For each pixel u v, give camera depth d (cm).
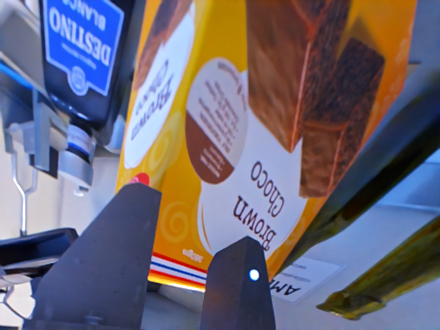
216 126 6.0
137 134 7.6
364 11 6.2
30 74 27.1
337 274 26.9
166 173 6.0
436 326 22.5
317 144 8.8
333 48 6.4
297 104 7.0
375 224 23.4
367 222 23.7
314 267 28.3
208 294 9.5
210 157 6.5
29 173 61.6
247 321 7.8
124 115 29.4
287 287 31.3
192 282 10.1
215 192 7.4
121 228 5.3
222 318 8.3
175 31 5.4
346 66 7.1
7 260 14.3
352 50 6.8
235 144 6.7
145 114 7.0
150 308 35.2
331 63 6.7
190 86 5.0
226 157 6.8
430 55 12.1
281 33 5.4
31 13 18.1
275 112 6.7
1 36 23.6
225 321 8.1
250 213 9.2
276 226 11.0
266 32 5.2
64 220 75.8
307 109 7.3
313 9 5.4
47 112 31.3
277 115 6.8
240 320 7.6
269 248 12.1
